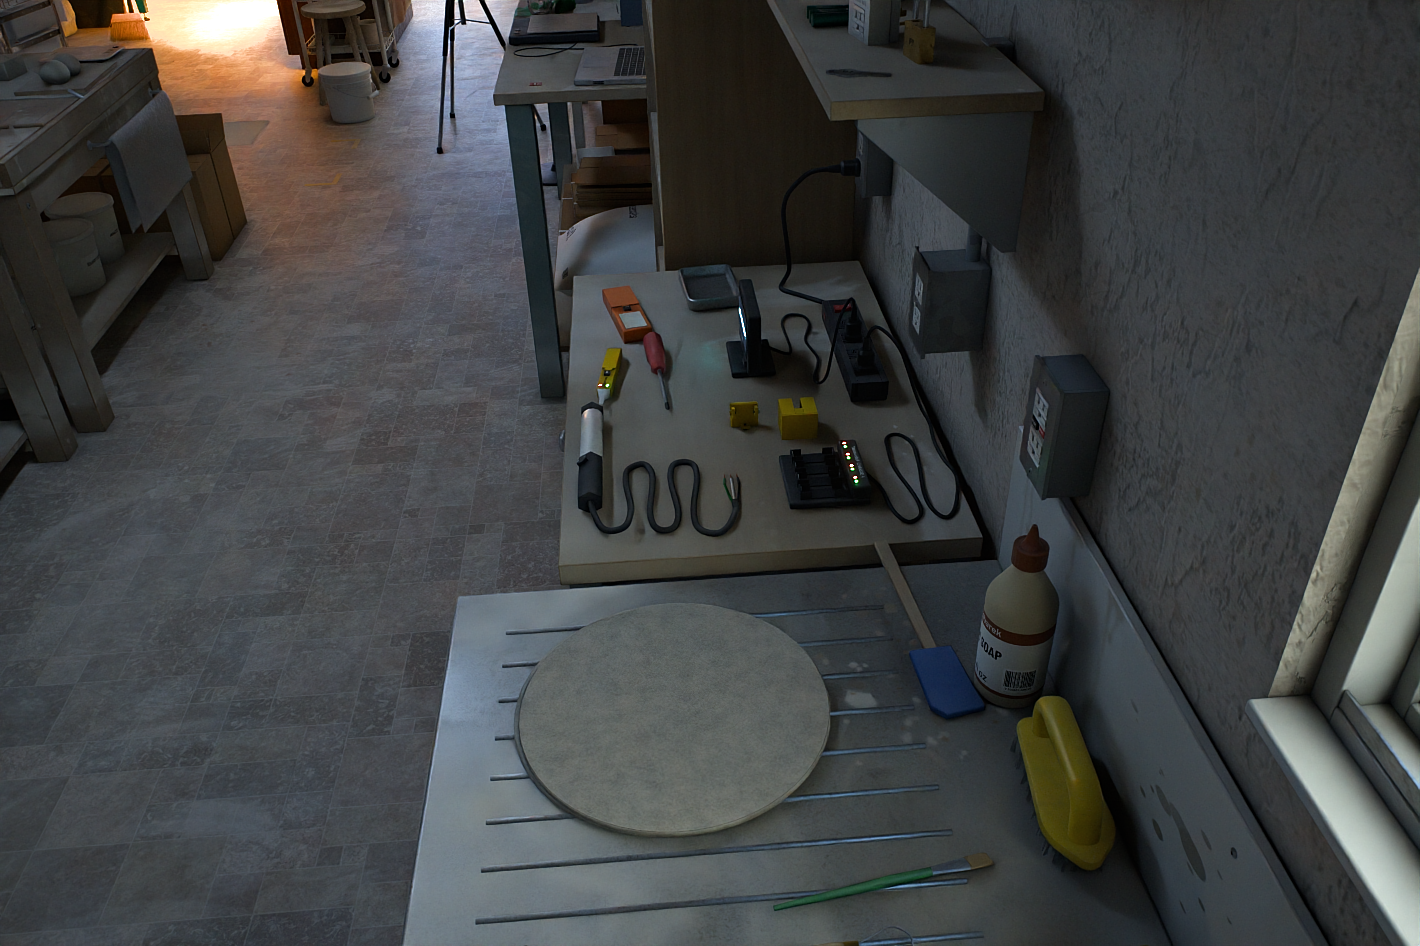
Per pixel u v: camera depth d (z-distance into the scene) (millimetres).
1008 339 1272
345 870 2048
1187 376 856
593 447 1472
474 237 4439
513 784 1056
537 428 3270
